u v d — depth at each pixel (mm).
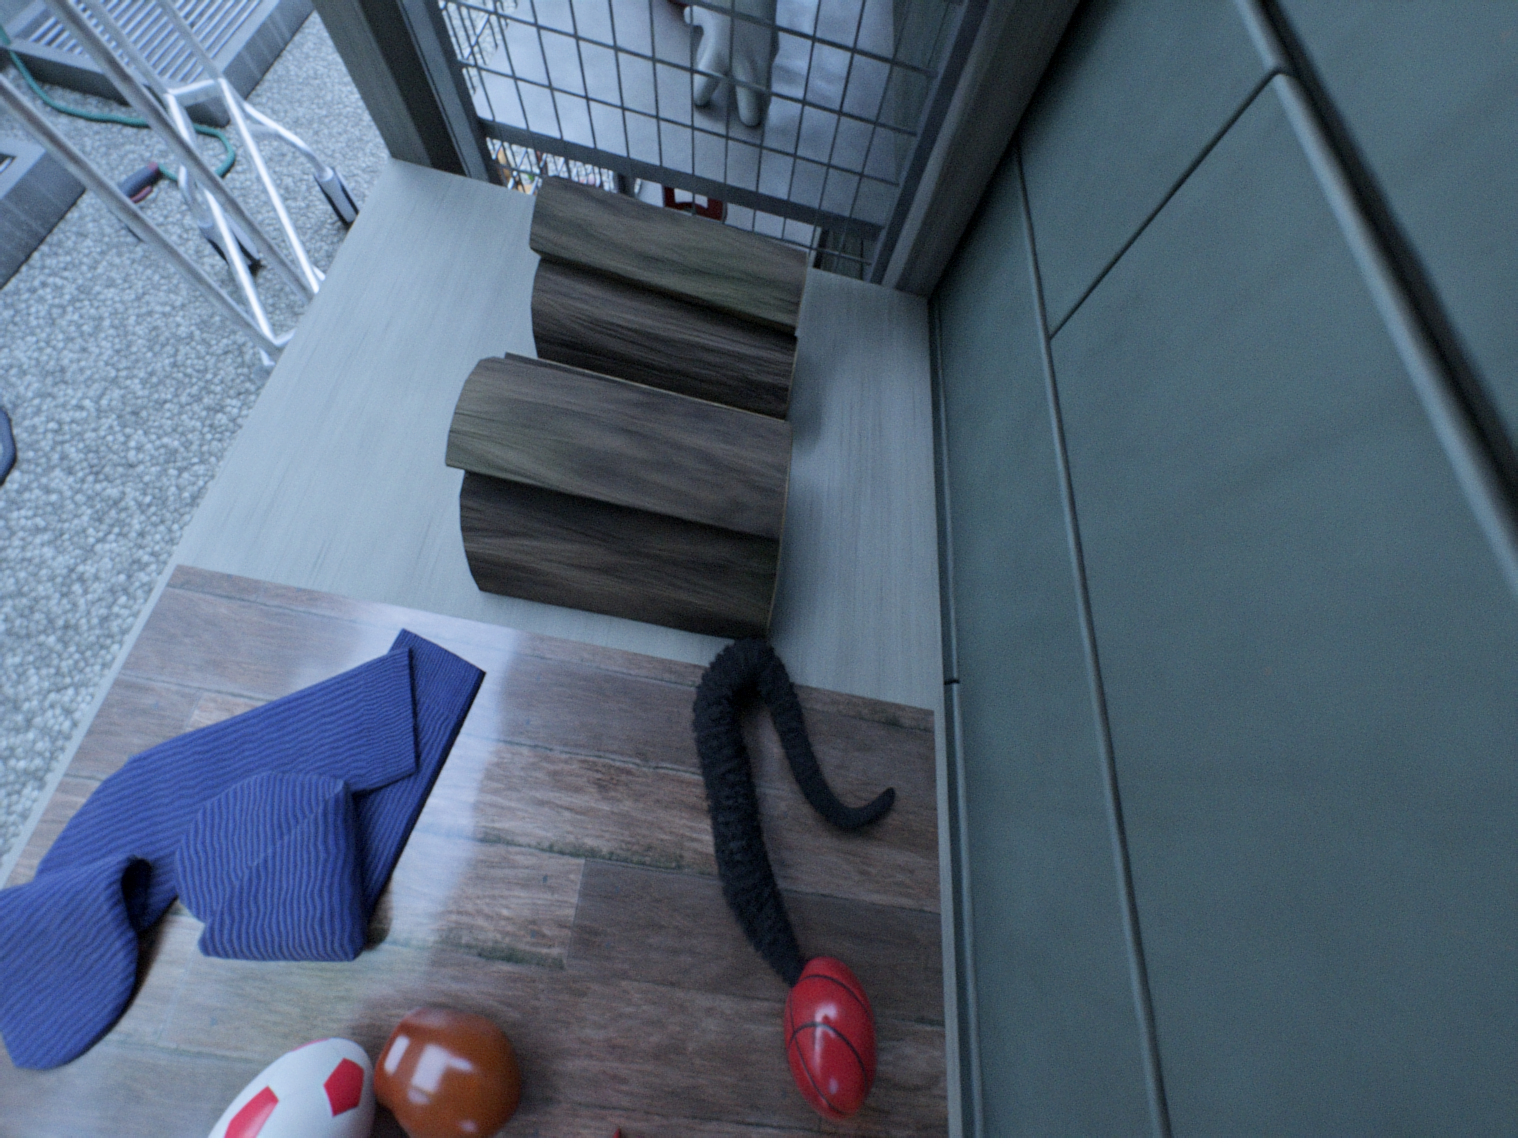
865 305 478
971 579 370
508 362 311
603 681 326
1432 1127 118
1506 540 118
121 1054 237
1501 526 120
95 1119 229
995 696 321
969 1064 299
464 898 277
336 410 364
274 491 338
